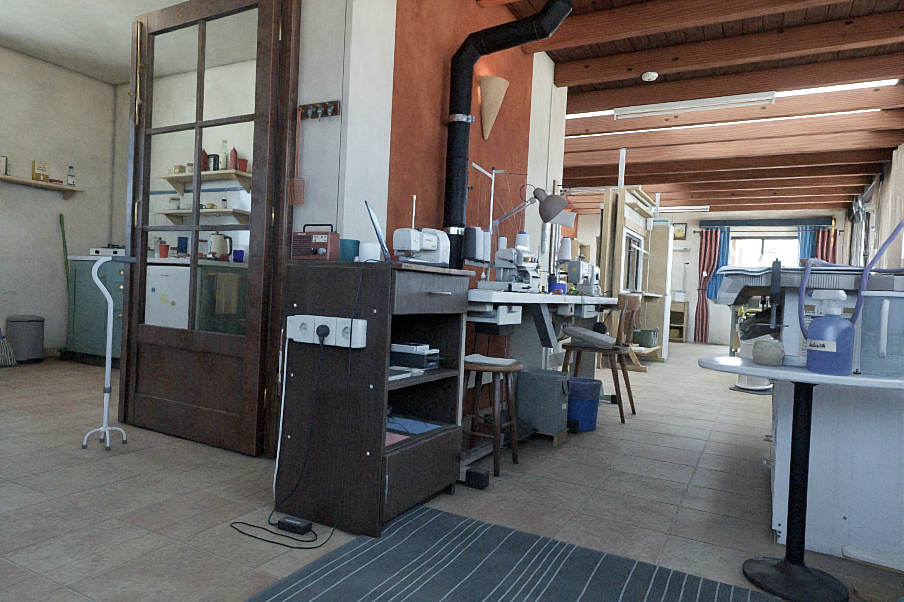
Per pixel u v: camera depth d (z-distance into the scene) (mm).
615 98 5178
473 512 2038
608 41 4256
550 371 3161
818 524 1867
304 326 1871
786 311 1909
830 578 1642
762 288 2182
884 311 1466
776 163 7111
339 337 1788
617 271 6381
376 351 1773
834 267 1765
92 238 5497
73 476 2215
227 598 1417
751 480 2584
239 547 1687
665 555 1776
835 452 1846
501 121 3846
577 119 6068
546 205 3508
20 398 3513
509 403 2620
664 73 4377
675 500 2269
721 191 9358
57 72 5171
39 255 5114
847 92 4984
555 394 2963
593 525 1976
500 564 1645
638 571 1640
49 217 5167
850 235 10030
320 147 2487
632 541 1864
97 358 4878
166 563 1577
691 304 11321
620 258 6367
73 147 5313
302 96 2536
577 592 1514
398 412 2307
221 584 1480
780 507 1915
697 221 11282
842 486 1838
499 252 2808
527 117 4246
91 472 2267
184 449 2619
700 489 2420
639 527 1984
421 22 2926
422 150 2997
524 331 3254
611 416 3813
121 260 2617
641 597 1508
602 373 5971
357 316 1808
